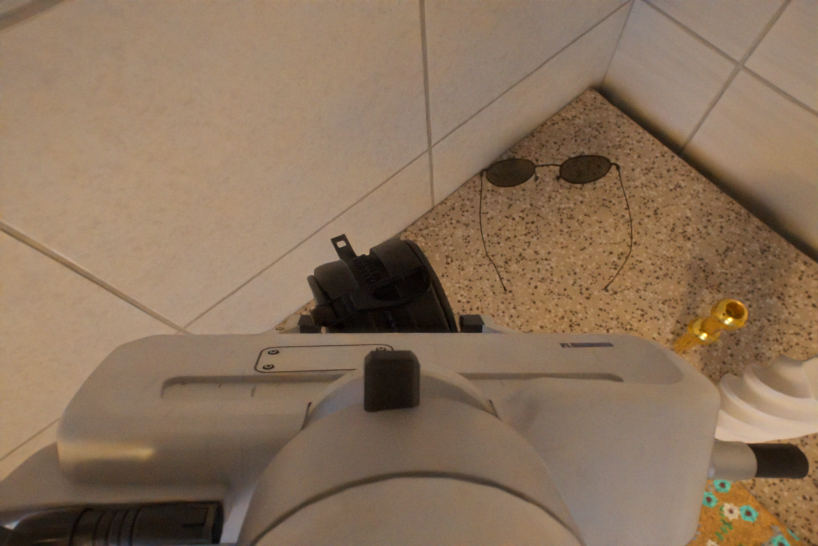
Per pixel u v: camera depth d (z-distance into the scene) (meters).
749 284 0.508
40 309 0.309
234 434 0.142
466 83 0.429
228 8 0.248
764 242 0.522
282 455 0.118
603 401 0.145
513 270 0.528
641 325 0.500
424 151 0.464
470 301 0.519
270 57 0.284
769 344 0.487
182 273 0.369
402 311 0.240
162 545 0.127
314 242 0.454
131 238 0.314
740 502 0.440
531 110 0.547
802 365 0.334
